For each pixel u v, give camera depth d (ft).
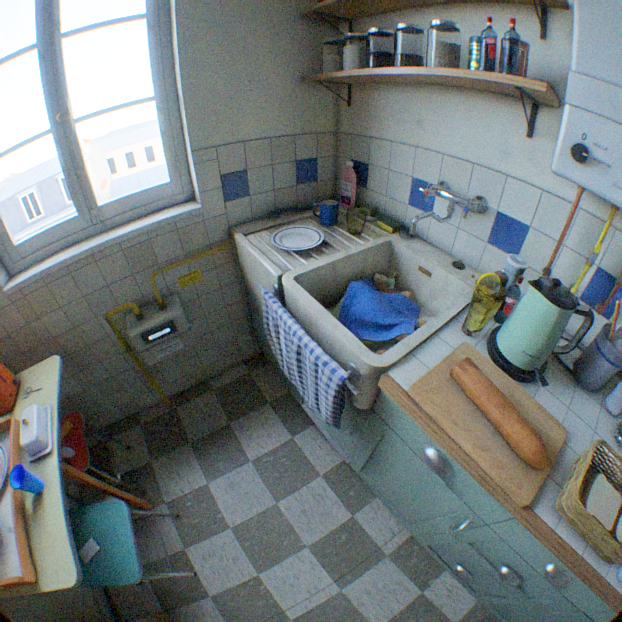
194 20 1.753
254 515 3.151
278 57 2.540
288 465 3.793
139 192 2.885
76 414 2.724
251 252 3.041
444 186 2.639
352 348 1.938
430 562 2.457
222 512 3.147
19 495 1.025
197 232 3.381
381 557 2.623
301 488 3.502
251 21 2.062
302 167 3.735
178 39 1.820
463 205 2.273
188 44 1.918
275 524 3.059
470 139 2.164
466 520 1.497
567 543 0.698
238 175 3.263
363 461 2.959
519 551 1.063
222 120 2.722
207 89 2.383
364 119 3.173
